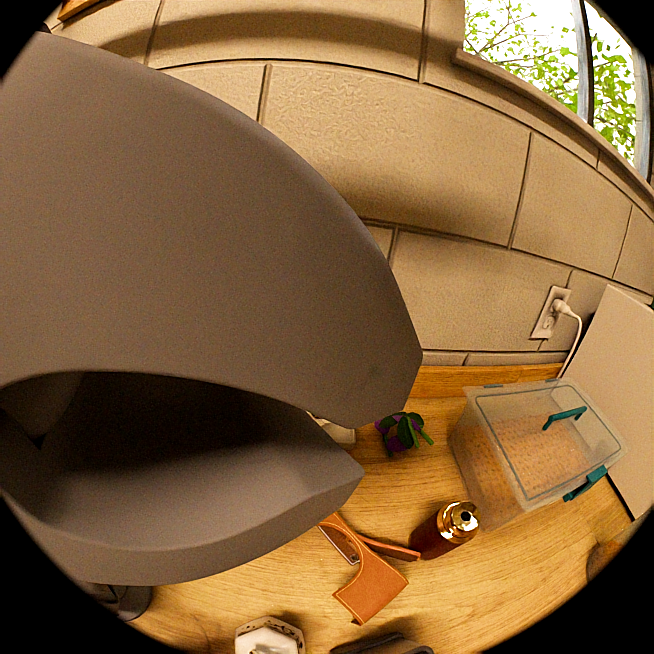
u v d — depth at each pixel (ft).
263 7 0.692
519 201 1.067
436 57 0.805
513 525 0.672
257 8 0.691
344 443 1.075
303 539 0.684
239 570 0.520
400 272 1.210
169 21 0.659
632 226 1.085
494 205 1.079
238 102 0.884
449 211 1.095
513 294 1.277
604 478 0.719
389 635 0.312
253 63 0.814
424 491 0.907
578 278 1.249
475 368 1.443
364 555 0.572
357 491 0.907
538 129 0.907
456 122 0.929
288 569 0.561
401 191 1.060
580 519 0.561
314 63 0.829
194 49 0.752
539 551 0.504
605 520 0.475
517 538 0.604
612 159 0.906
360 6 0.705
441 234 1.138
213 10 0.670
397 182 1.044
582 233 1.125
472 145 0.968
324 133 0.958
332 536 0.698
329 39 0.781
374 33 0.767
